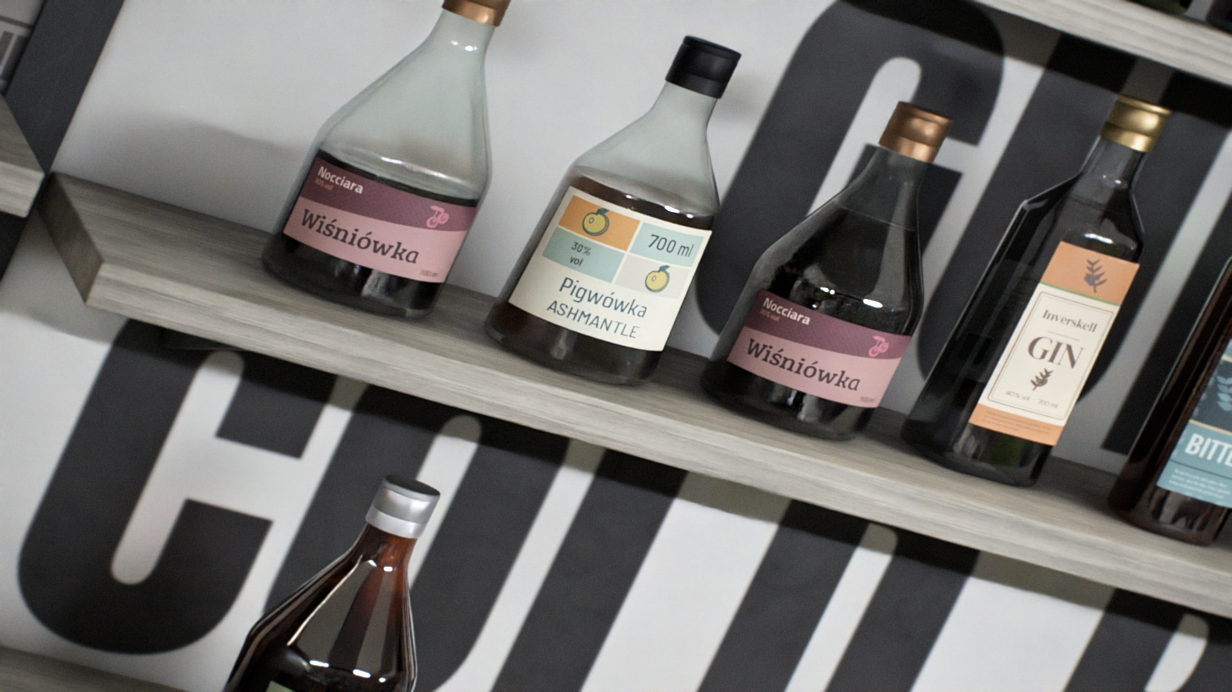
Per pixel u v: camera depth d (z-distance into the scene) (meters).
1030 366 2.000
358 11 2.006
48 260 2.008
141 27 1.979
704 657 2.186
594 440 1.862
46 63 1.967
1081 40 2.118
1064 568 1.954
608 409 1.859
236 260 1.902
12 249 1.995
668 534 2.154
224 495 2.078
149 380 2.045
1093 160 2.144
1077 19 1.854
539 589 2.145
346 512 2.099
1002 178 2.133
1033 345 1.997
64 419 2.040
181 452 2.063
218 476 2.073
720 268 2.108
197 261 1.859
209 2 1.984
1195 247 2.179
